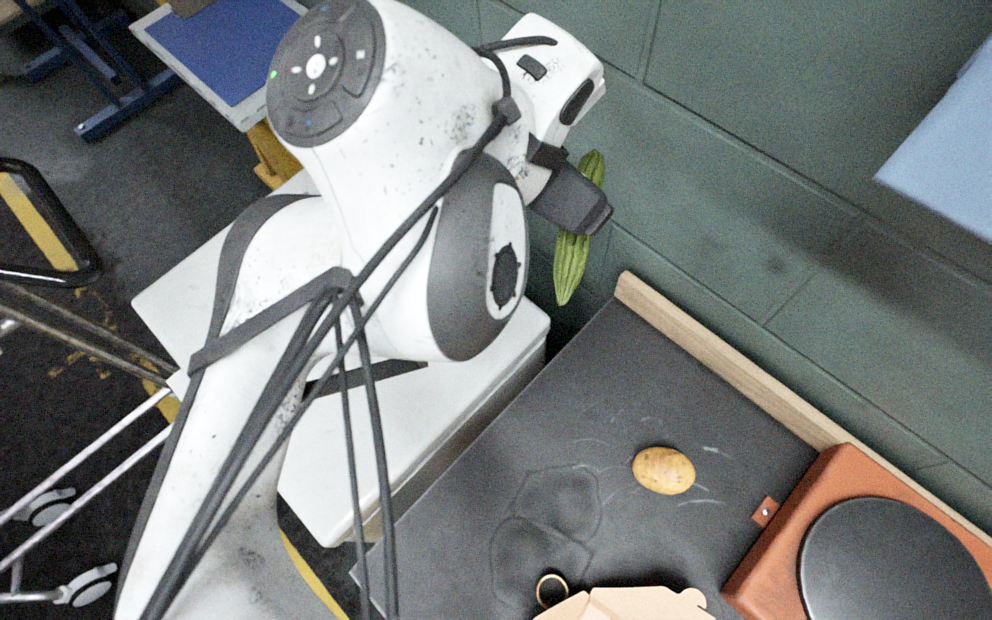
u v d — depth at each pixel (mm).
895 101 384
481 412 928
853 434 711
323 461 810
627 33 515
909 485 666
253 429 195
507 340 872
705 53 469
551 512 747
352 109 212
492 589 712
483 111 265
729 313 723
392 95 213
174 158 2239
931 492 676
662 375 819
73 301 1974
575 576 712
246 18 1026
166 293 957
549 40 326
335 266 249
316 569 1530
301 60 226
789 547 642
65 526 1631
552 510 748
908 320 512
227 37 1006
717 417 786
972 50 331
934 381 543
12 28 2445
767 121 471
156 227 2092
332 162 224
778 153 487
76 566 1580
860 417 674
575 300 1089
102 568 1512
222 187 2154
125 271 2014
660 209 672
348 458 216
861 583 608
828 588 608
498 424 805
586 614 691
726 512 731
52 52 2511
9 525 1645
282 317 256
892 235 461
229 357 281
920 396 572
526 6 590
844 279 534
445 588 717
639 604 638
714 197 587
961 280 444
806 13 386
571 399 813
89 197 2182
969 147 258
